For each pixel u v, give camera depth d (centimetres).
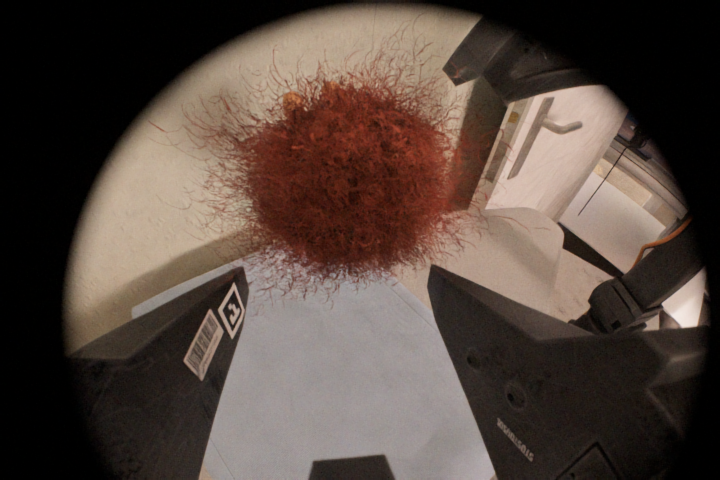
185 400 6.3
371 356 32.0
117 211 28.1
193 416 6.6
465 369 8.7
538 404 5.9
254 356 30.6
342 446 26.8
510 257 43.5
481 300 7.5
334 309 34.8
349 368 31.0
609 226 165.7
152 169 27.9
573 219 163.3
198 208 35.2
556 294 50.2
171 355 5.8
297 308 34.3
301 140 7.2
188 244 37.9
